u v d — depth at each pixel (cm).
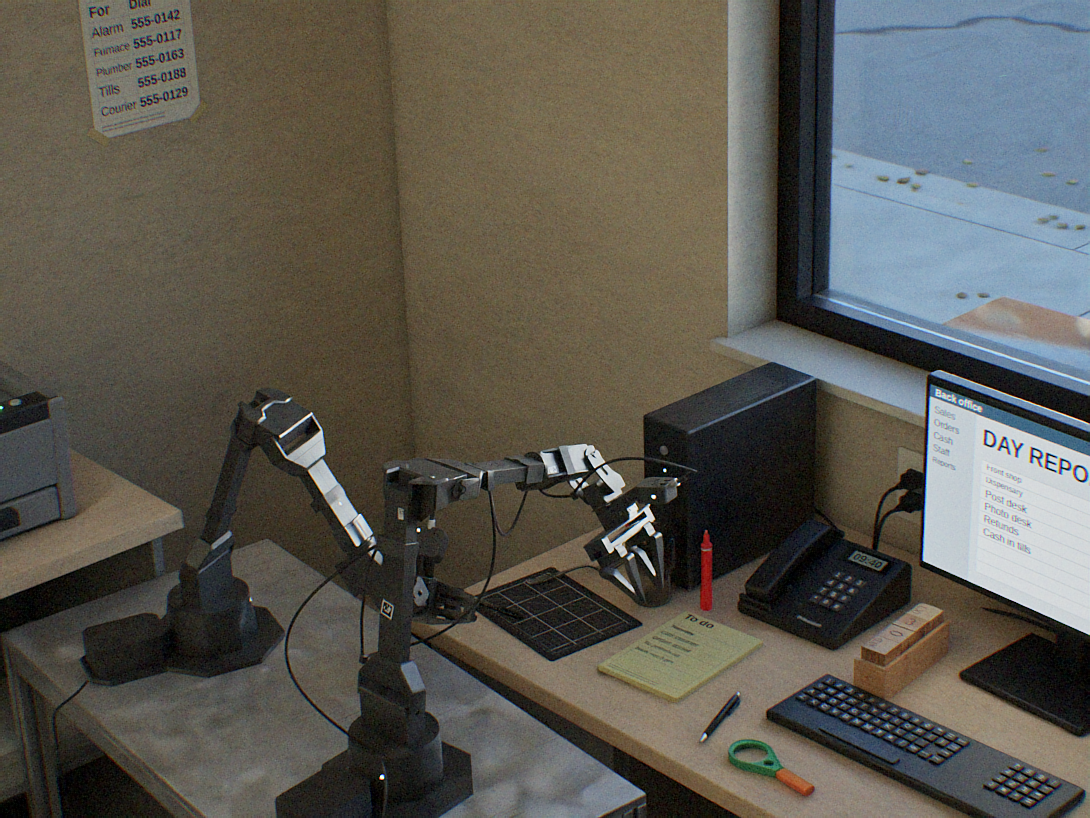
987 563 312.9
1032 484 301.7
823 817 282.4
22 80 362.6
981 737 298.5
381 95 415.9
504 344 414.6
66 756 350.8
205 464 412.3
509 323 411.4
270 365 416.2
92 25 368.3
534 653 323.5
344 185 416.0
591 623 330.7
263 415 301.9
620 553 298.2
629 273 380.8
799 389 343.1
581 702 310.4
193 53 383.8
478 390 425.6
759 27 349.6
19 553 333.0
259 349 413.3
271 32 394.2
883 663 306.0
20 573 327.2
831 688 307.9
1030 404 300.6
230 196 398.4
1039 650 317.1
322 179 411.9
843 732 297.3
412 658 320.1
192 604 319.8
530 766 292.7
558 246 393.4
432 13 400.6
